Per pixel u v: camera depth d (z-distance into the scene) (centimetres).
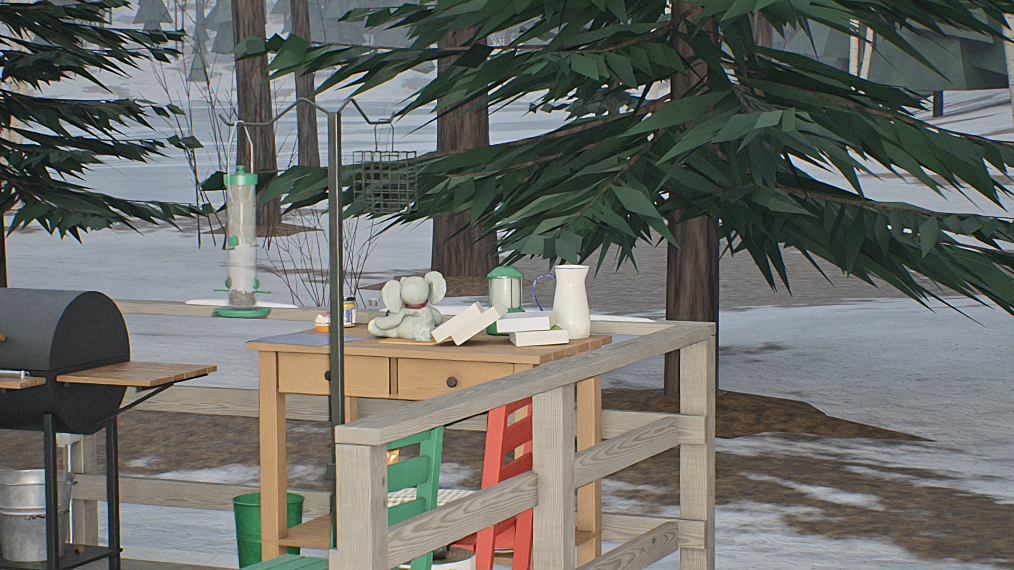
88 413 743.9
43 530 746.8
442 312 767.8
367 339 733.3
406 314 728.5
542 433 629.9
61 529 752.2
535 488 630.3
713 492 742.2
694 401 734.8
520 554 675.7
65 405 732.2
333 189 527.4
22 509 743.8
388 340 726.6
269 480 730.9
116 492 764.8
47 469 732.2
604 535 748.9
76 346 736.6
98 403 748.8
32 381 716.2
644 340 691.0
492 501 605.0
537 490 631.6
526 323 716.7
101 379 720.5
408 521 564.7
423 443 600.8
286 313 788.1
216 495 806.1
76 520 832.9
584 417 738.3
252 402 797.1
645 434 705.3
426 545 570.3
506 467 647.2
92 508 836.0
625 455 690.6
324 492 789.5
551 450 629.2
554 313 729.3
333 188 527.4
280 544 731.3
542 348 706.8
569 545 634.7
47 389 725.6
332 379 531.8
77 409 738.3
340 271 529.6
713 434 740.4
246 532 765.7
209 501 807.4
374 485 528.5
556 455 628.8
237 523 769.0
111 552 762.2
